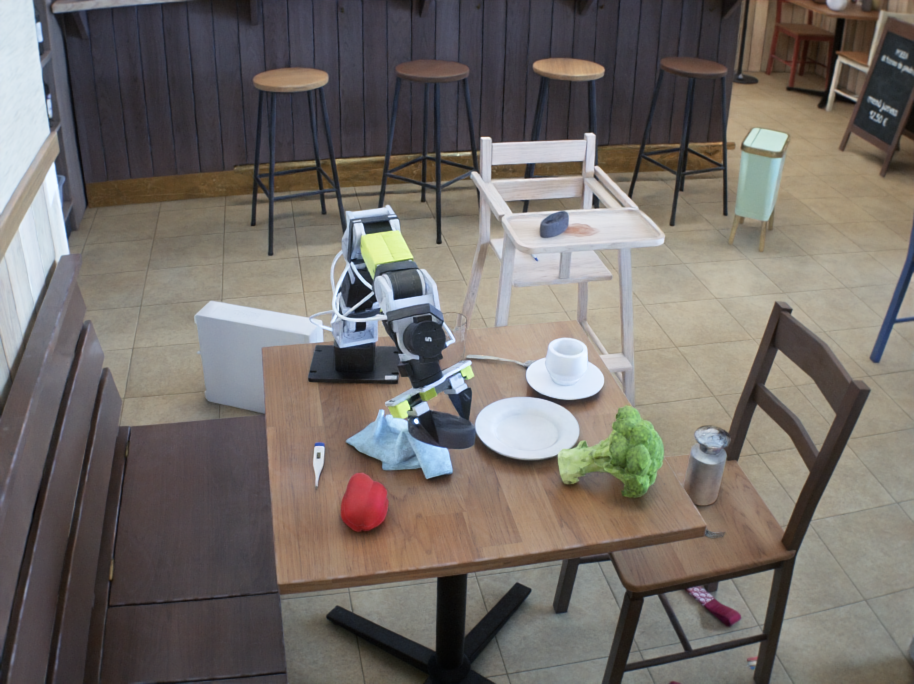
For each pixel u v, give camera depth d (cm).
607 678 188.4
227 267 393.9
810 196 479.2
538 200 462.9
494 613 220.5
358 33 436.3
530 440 165.4
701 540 182.9
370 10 431.7
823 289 382.1
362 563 138.5
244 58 431.7
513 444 164.3
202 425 219.4
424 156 442.8
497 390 180.3
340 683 205.3
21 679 118.7
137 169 448.4
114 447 199.0
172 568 176.9
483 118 470.1
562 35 455.1
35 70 182.2
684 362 329.5
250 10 420.7
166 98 433.7
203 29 420.7
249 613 167.3
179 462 206.7
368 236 153.4
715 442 184.9
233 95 439.7
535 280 261.8
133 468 204.2
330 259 401.0
